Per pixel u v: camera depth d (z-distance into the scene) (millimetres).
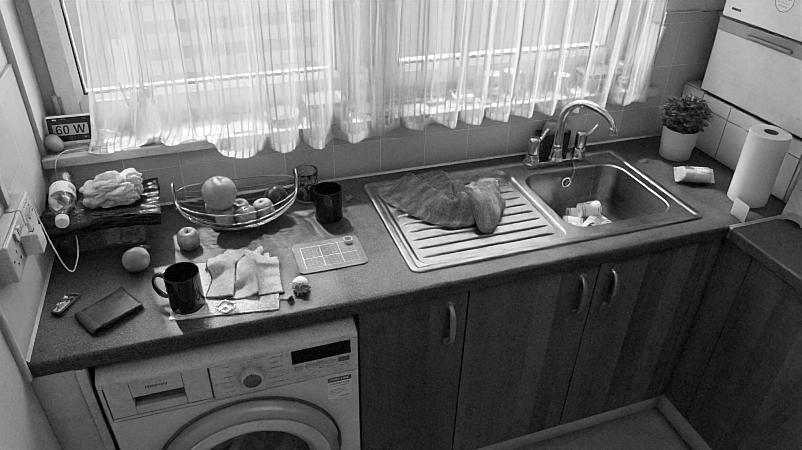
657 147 2173
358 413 1628
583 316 1776
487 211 1729
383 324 1535
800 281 1536
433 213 1753
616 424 2248
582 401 2021
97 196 1540
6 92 1396
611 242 1657
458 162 2040
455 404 1806
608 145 2179
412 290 1474
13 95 1445
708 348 1925
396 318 1538
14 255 1184
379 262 1565
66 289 1451
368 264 1557
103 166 1672
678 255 1767
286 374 1461
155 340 1314
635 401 2133
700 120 1991
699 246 1777
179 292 1338
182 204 1791
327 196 1663
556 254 1606
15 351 1198
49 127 1627
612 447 2162
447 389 1756
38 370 1255
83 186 1568
